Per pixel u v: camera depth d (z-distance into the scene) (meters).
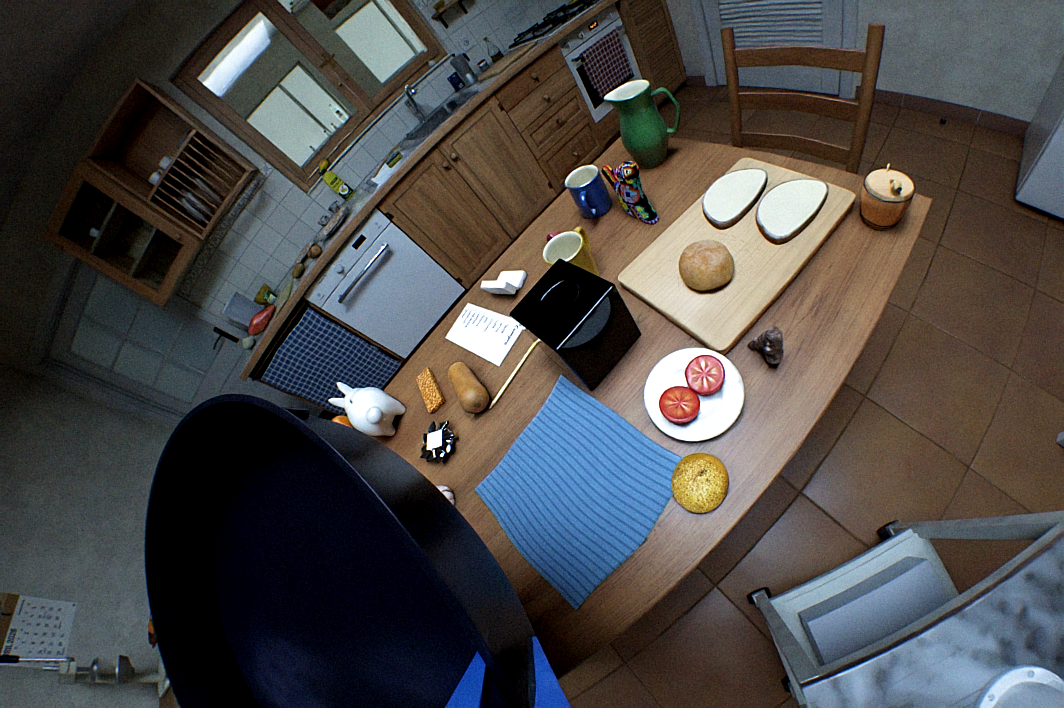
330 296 1.557
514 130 1.600
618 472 0.444
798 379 0.364
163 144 1.063
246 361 1.470
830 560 0.680
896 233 0.342
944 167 0.821
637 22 1.539
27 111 0.505
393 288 1.739
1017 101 0.531
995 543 0.420
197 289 1.527
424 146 1.391
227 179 1.355
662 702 0.719
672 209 0.602
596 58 1.539
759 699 0.597
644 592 0.353
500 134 1.577
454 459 0.611
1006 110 0.593
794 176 0.457
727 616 0.762
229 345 1.874
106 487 1.124
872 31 0.333
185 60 0.932
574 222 0.738
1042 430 0.420
